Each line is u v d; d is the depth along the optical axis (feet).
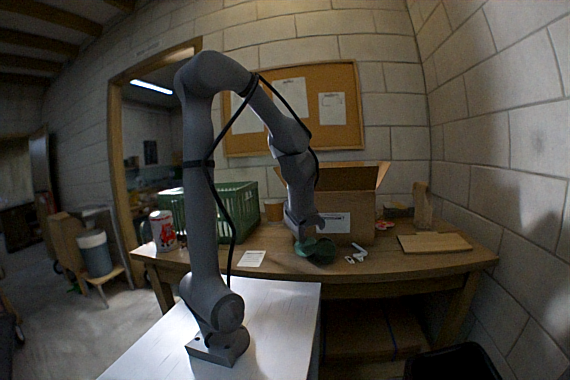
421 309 3.575
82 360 2.442
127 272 5.585
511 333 1.046
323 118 3.815
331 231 2.432
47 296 4.089
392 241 2.396
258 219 3.511
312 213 1.803
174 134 18.536
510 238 1.413
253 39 3.814
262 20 3.692
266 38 3.759
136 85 11.109
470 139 2.171
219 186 3.640
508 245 1.433
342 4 3.289
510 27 0.879
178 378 0.761
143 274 6.092
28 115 5.559
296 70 3.748
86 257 4.501
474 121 2.013
